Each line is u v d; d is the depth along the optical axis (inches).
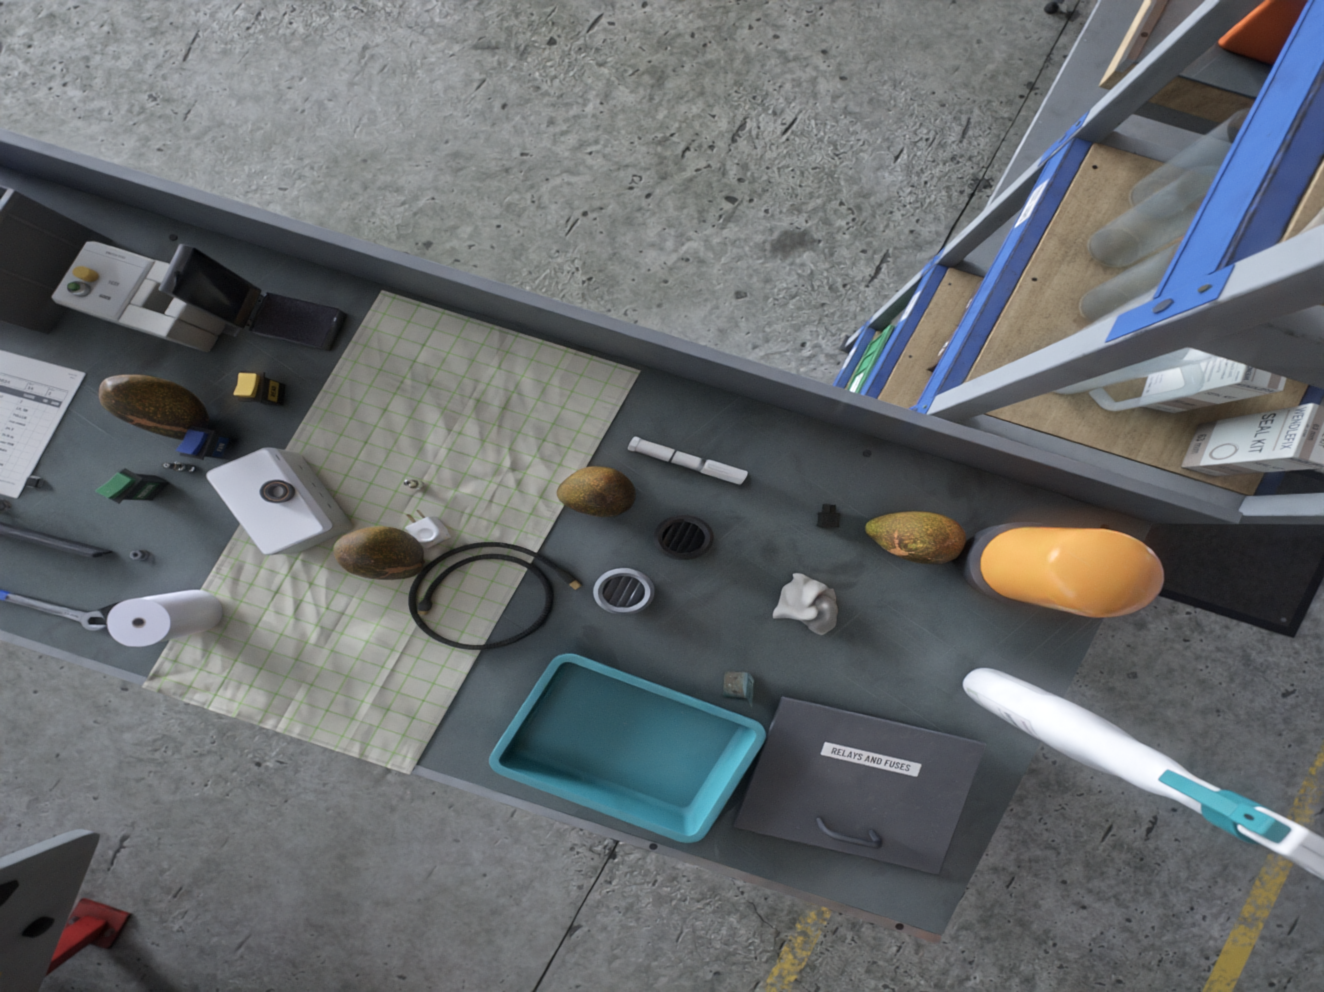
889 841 19.73
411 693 20.73
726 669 20.84
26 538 20.35
